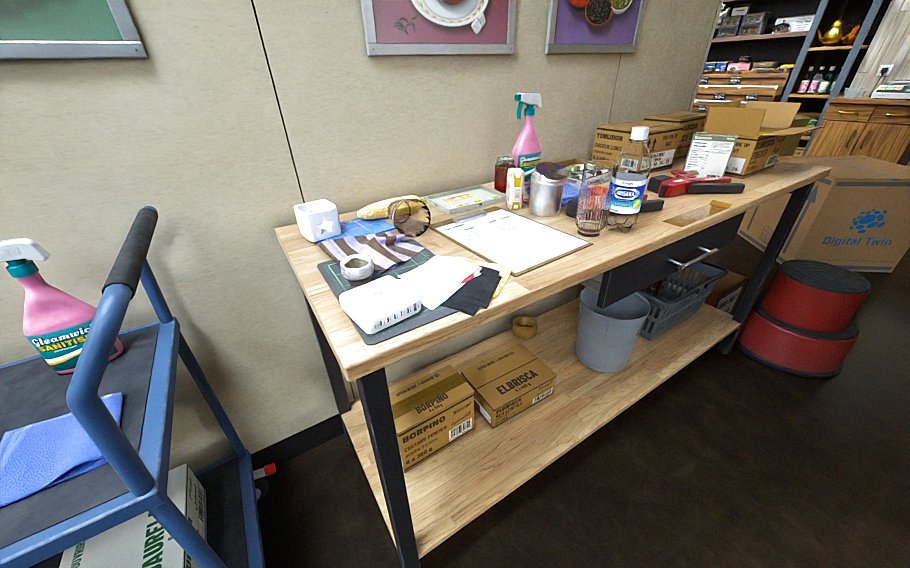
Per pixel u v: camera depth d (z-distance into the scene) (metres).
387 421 0.583
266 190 0.873
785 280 1.536
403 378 1.353
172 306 0.872
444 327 0.531
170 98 0.711
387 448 0.613
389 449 0.617
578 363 1.393
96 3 0.607
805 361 1.527
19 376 0.689
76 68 0.630
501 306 0.582
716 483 1.174
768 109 1.218
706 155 1.089
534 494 1.162
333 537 1.072
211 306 0.920
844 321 1.464
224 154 0.797
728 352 1.675
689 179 1.036
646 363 1.382
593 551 1.020
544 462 1.048
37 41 0.588
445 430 1.053
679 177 1.053
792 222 1.326
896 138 2.912
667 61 1.455
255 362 1.053
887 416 1.373
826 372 1.540
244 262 0.917
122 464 0.452
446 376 1.103
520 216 0.905
